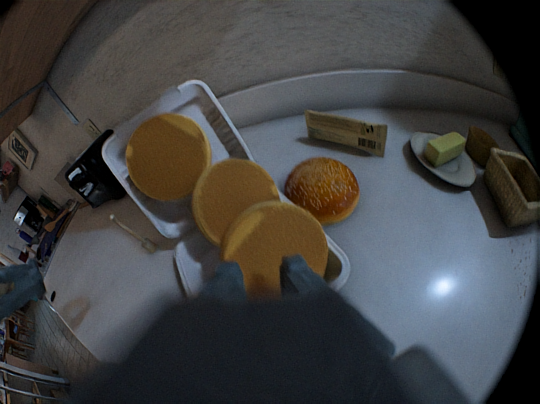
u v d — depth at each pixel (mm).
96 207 631
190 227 271
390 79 242
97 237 478
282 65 323
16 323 1655
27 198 1069
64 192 989
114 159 218
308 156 310
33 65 182
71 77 338
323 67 299
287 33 252
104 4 162
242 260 162
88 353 1291
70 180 494
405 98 260
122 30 247
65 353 1398
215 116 234
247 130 452
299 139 348
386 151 243
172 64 348
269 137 393
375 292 155
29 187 1040
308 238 167
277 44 280
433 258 133
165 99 202
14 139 523
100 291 334
